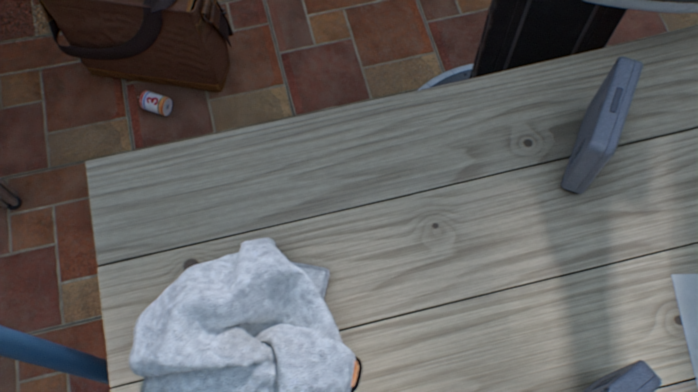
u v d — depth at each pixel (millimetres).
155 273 670
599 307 653
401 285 663
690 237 682
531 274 667
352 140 729
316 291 587
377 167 716
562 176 710
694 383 625
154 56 1544
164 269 671
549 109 743
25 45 1720
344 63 1696
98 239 684
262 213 695
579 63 767
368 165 717
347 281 665
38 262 1488
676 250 677
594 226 687
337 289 662
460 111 743
